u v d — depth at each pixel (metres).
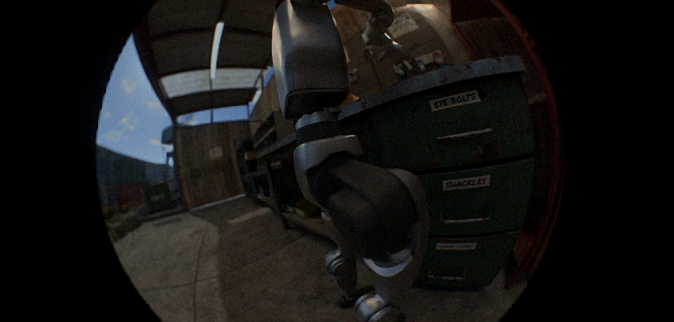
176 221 1.354
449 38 0.392
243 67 2.070
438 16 0.348
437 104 0.249
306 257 0.808
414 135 0.313
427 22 0.424
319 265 0.707
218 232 1.204
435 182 0.287
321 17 0.154
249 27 1.215
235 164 3.466
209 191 2.737
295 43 0.141
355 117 0.478
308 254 0.843
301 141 0.217
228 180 3.236
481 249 0.154
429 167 0.296
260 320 0.236
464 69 0.157
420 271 0.315
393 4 0.521
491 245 0.128
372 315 0.132
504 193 0.125
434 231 0.290
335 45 0.166
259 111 2.845
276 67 0.207
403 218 0.106
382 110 0.364
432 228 0.296
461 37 0.305
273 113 1.599
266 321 0.240
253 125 3.386
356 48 0.893
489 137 0.159
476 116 0.178
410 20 0.500
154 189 1.248
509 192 0.111
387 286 0.123
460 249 0.214
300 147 0.187
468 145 0.208
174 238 0.757
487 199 0.169
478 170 0.192
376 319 0.117
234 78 2.447
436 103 0.250
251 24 1.182
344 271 0.333
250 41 1.574
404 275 0.118
